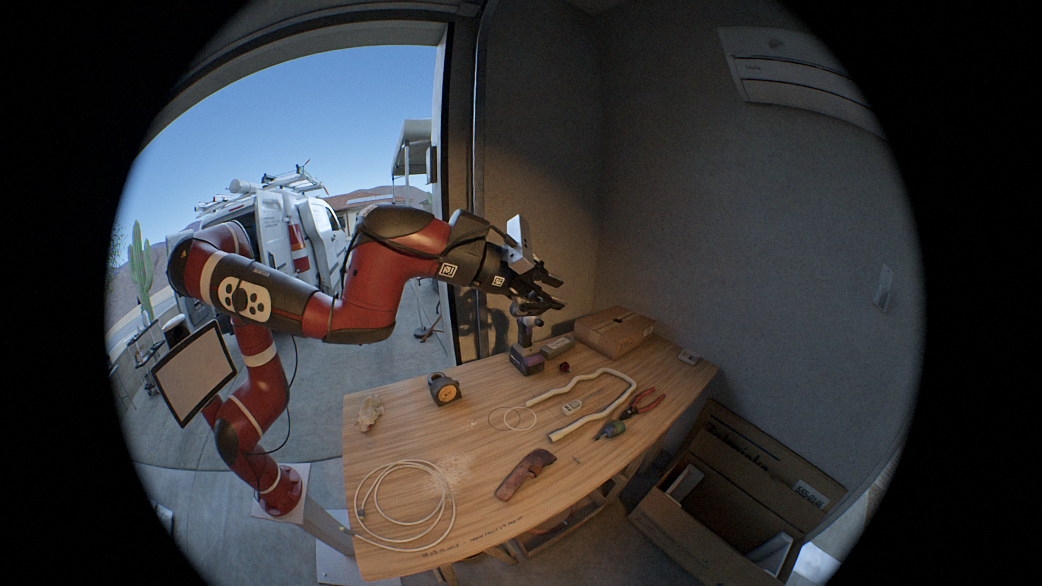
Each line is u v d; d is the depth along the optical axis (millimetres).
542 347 864
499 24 570
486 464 476
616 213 1124
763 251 564
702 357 866
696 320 873
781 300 531
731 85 403
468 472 455
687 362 792
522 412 627
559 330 1358
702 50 398
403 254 284
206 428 797
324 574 431
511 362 835
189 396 183
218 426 233
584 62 813
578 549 756
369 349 2285
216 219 1332
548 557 732
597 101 943
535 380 751
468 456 494
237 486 594
